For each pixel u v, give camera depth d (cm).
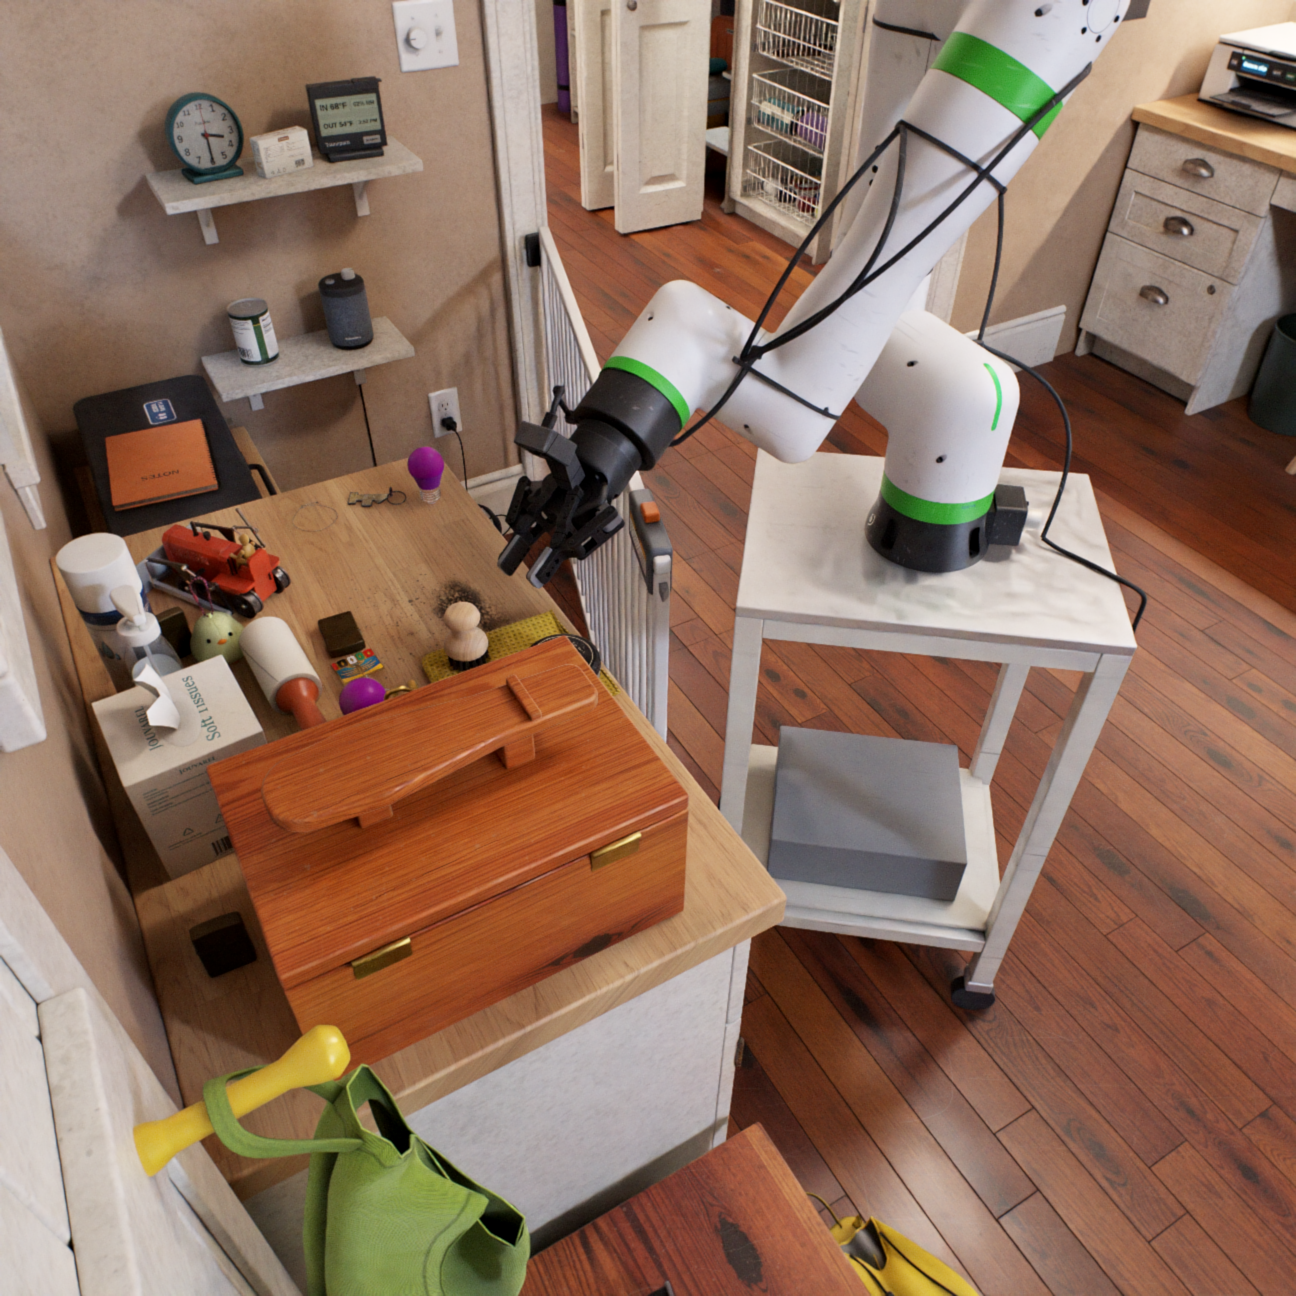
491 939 76.8
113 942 74.1
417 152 206.9
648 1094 103.3
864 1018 173.9
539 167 220.0
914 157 96.9
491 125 211.0
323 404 228.5
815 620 123.6
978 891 166.4
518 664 89.1
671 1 374.3
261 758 81.2
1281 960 182.0
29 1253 33.2
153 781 83.9
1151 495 287.3
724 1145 113.7
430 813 77.3
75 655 112.3
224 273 202.4
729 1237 106.9
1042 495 141.2
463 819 76.9
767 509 138.7
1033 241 309.6
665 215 424.5
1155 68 292.8
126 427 186.7
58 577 122.1
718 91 451.6
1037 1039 171.3
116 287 194.4
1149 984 178.6
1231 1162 157.0
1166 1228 150.5
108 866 84.2
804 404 106.0
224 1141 44.0
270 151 181.9
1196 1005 175.8
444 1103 83.8
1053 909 189.6
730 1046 106.9
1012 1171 156.0
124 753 85.3
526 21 201.3
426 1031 79.8
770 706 227.3
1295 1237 149.4
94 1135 40.1
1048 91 93.3
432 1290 57.5
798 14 395.1
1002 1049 170.0
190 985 83.7
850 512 138.2
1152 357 320.5
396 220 212.8
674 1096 107.0
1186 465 298.5
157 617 108.1
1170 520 278.6
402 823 76.6
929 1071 167.3
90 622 96.5
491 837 75.7
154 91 179.3
